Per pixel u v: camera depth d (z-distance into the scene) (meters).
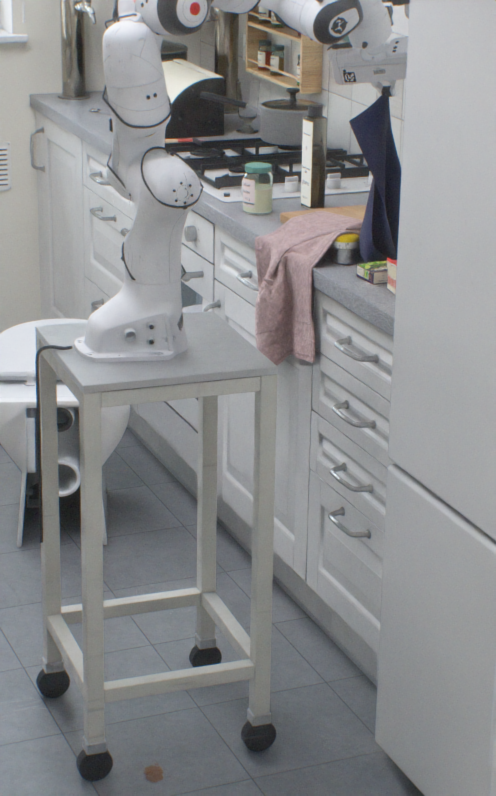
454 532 3.132
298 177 4.486
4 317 5.896
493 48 2.817
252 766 3.548
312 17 3.413
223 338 3.475
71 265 5.513
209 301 4.380
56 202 5.588
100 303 5.228
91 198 5.226
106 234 5.137
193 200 3.229
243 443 4.285
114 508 4.780
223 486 4.449
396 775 3.527
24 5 5.585
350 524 3.742
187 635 4.081
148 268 3.312
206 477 3.739
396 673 3.429
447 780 3.275
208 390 3.284
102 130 5.138
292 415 3.981
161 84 3.208
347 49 3.578
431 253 3.091
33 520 4.693
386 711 3.493
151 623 4.136
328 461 3.831
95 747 3.451
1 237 5.802
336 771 3.537
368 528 3.659
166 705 3.773
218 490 4.487
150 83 3.188
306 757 3.585
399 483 3.318
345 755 3.595
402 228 3.185
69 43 5.560
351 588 3.788
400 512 3.328
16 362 4.569
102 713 3.433
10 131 5.698
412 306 3.183
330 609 4.069
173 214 3.230
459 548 3.121
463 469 3.073
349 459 3.726
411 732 3.396
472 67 2.886
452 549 3.147
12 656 3.971
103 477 4.690
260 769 3.538
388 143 3.699
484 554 3.037
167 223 3.260
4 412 4.398
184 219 3.288
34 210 5.816
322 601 4.108
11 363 4.561
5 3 5.631
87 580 3.325
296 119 4.712
